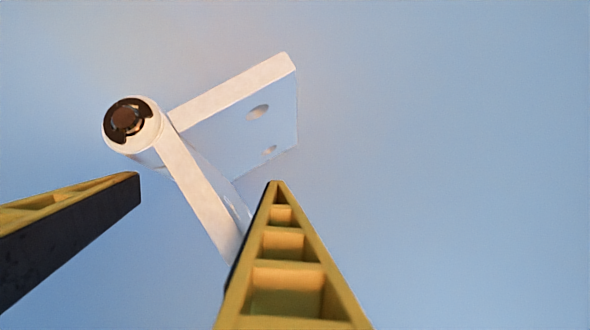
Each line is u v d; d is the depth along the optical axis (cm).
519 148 26.5
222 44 20.2
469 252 26.9
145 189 20.4
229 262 8.5
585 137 28.0
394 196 24.6
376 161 23.8
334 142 22.8
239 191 21.8
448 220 26.0
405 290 26.0
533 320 29.7
